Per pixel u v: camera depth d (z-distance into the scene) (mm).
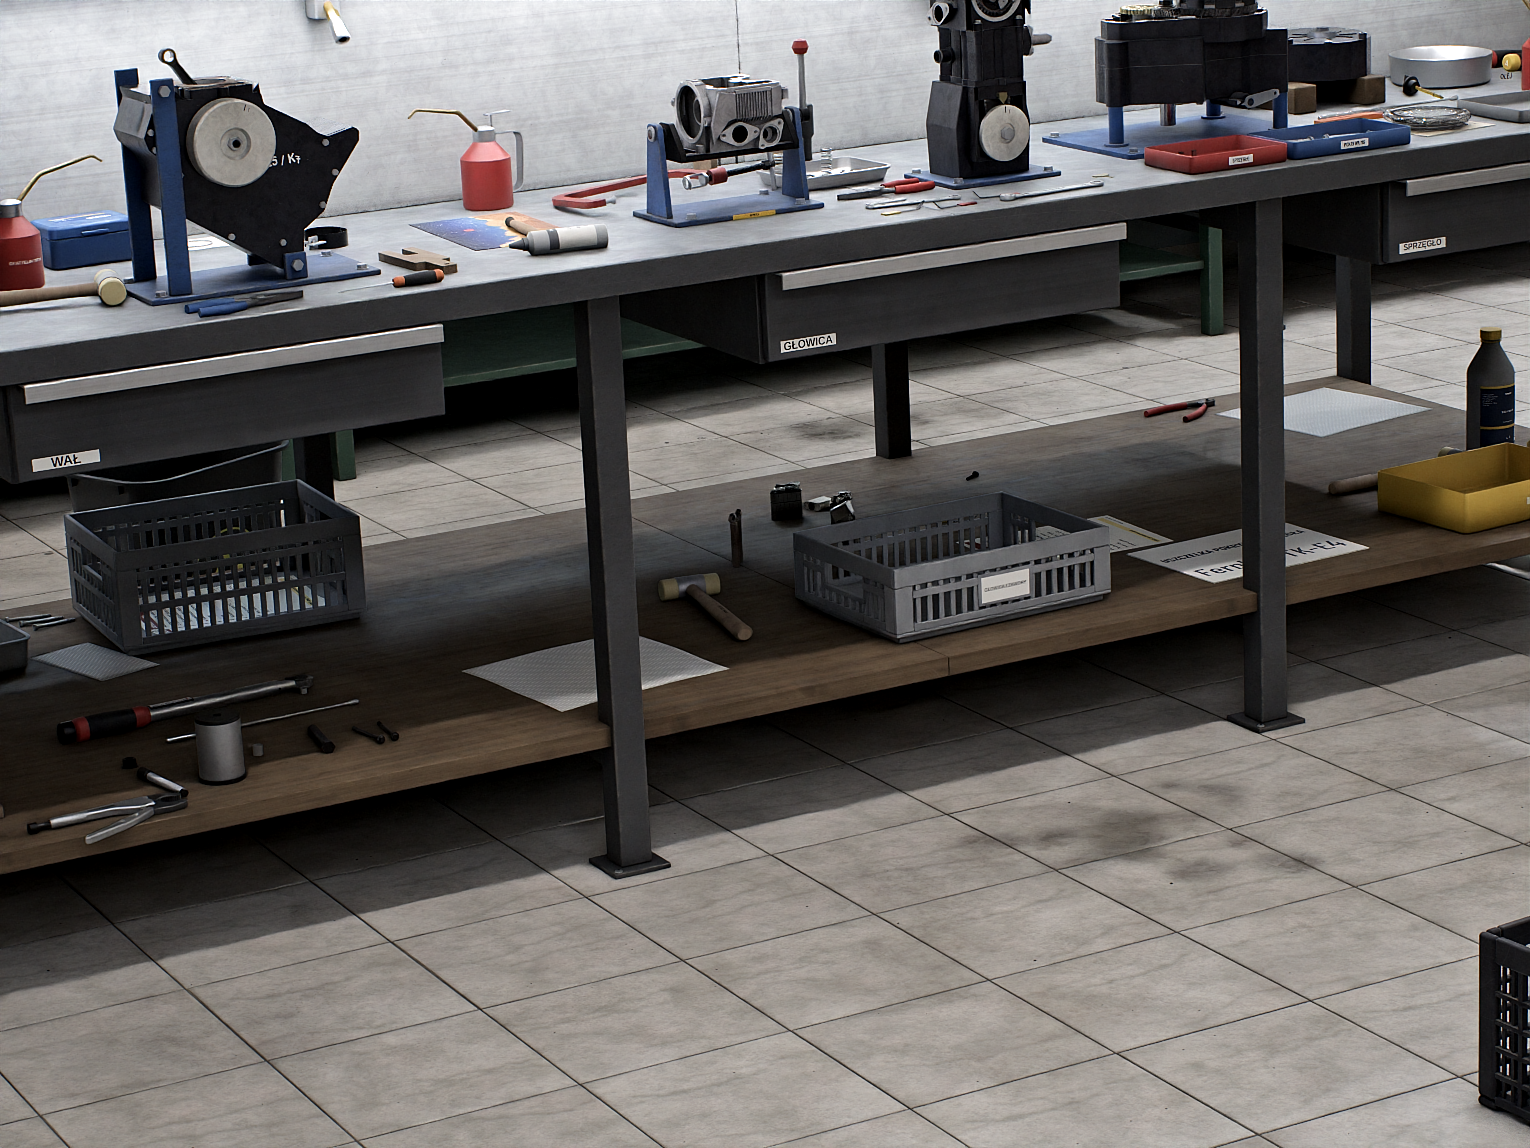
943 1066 4595
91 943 5155
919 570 5591
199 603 5763
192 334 4783
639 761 5303
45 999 4957
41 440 4744
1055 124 6082
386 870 5389
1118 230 5437
